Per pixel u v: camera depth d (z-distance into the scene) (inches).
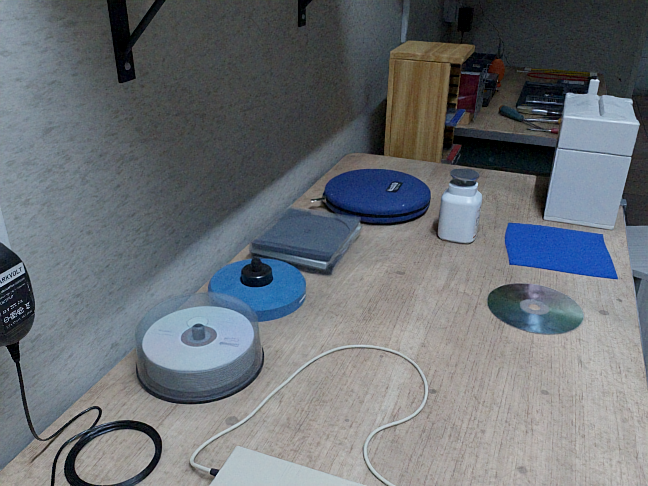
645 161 140.59
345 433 22.96
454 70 54.83
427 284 32.82
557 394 25.07
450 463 21.72
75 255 23.47
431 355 27.28
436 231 38.71
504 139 58.92
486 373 26.21
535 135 57.81
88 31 22.07
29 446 22.18
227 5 30.67
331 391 25.05
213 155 31.95
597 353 27.57
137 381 25.46
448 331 28.95
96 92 23.00
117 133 24.53
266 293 30.07
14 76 19.41
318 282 32.87
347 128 52.38
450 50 51.05
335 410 24.06
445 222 36.93
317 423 23.41
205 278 33.44
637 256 56.61
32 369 22.38
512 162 61.63
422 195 40.32
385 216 38.89
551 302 31.28
